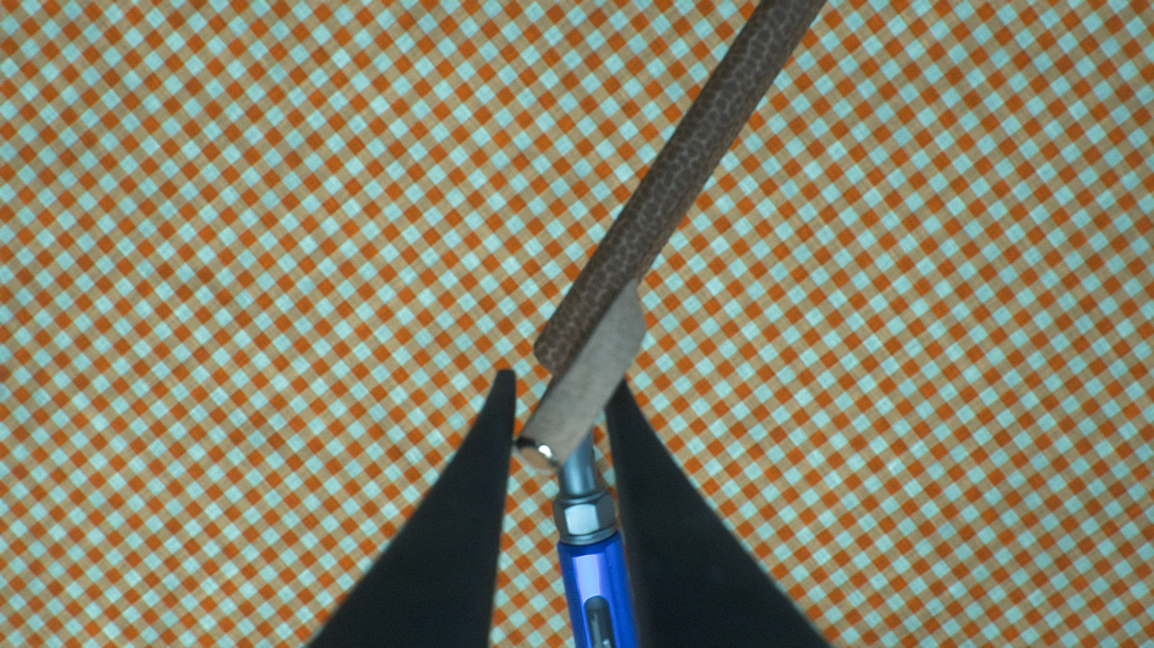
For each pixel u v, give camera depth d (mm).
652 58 520
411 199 534
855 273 533
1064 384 538
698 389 544
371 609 79
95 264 543
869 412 543
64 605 571
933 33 515
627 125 526
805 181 527
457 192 533
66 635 573
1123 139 520
